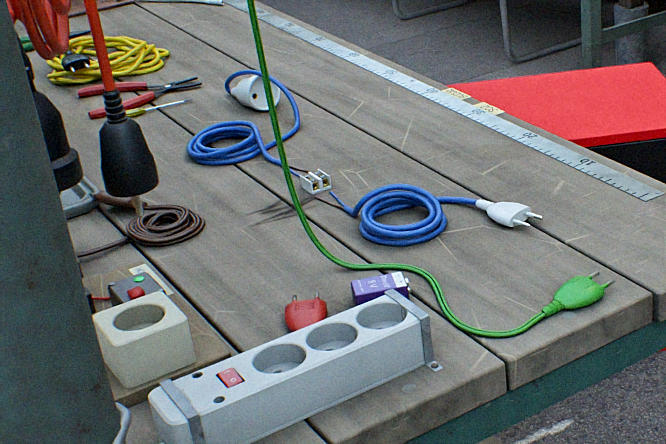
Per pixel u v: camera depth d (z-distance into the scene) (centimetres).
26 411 42.6
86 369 44.1
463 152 122.4
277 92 138.3
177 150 128.5
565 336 89.0
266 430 79.7
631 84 221.6
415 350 85.4
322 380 81.1
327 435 79.5
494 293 95.3
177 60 158.1
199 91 145.9
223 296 98.0
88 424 44.6
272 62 154.4
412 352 85.3
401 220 108.7
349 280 98.9
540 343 88.0
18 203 39.9
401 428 81.9
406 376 85.2
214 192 117.5
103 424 45.4
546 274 97.5
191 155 124.5
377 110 135.4
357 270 100.5
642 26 352.0
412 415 82.1
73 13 181.9
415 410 82.1
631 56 367.1
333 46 158.6
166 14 179.7
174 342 85.0
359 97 139.8
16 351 41.5
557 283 96.0
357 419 80.8
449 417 84.5
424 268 99.9
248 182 119.2
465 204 110.9
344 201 113.4
